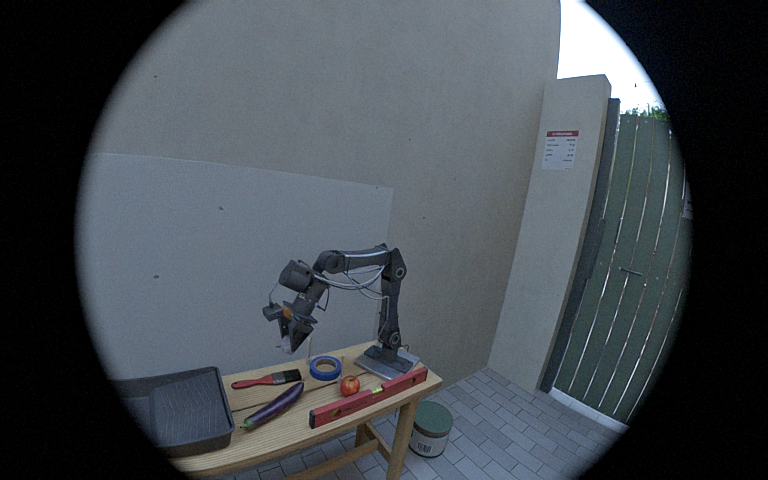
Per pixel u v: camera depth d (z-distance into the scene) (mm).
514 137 1616
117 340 665
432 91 1159
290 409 748
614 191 1526
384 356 1012
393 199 1163
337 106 926
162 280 722
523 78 1555
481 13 1233
